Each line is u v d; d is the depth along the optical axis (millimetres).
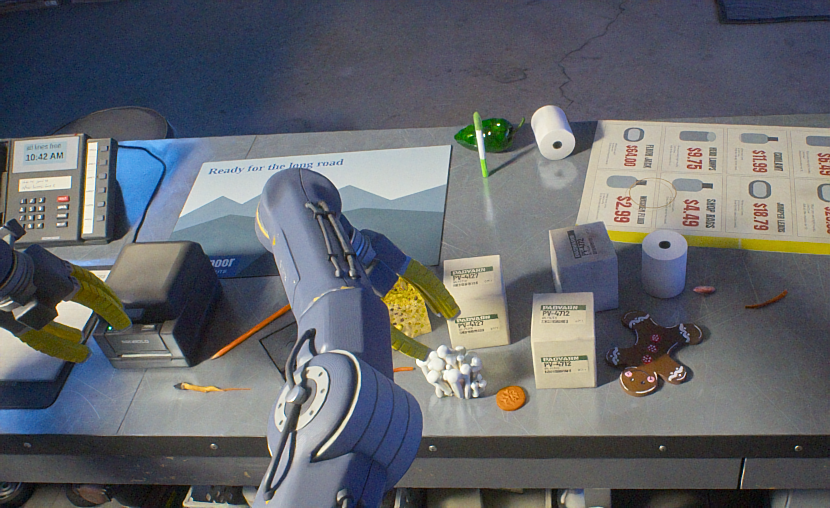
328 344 715
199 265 1302
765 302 1260
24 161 1507
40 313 948
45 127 3709
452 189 1522
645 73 3580
